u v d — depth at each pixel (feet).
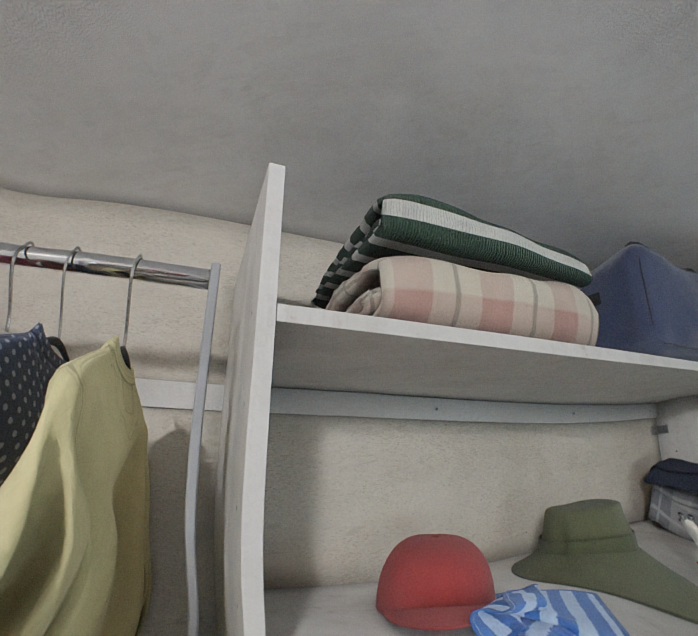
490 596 1.592
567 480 3.000
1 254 1.227
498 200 2.446
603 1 1.282
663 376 2.340
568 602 1.536
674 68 1.513
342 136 1.965
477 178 2.256
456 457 2.711
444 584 1.545
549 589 1.703
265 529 2.150
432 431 2.708
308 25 1.371
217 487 1.988
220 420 2.248
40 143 1.824
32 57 1.465
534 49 1.410
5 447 0.838
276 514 2.196
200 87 1.639
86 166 2.032
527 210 2.537
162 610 1.797
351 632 1.406
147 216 2.461
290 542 2.173
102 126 1.763
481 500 2.676
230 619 1.260
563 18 1.299
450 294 1.662
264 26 1.360
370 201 2.459
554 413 3.123
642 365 1.983
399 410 2.643
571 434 3.155
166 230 2.479
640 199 2.302
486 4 1.253
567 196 2.375
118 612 1.362
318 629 1.435
